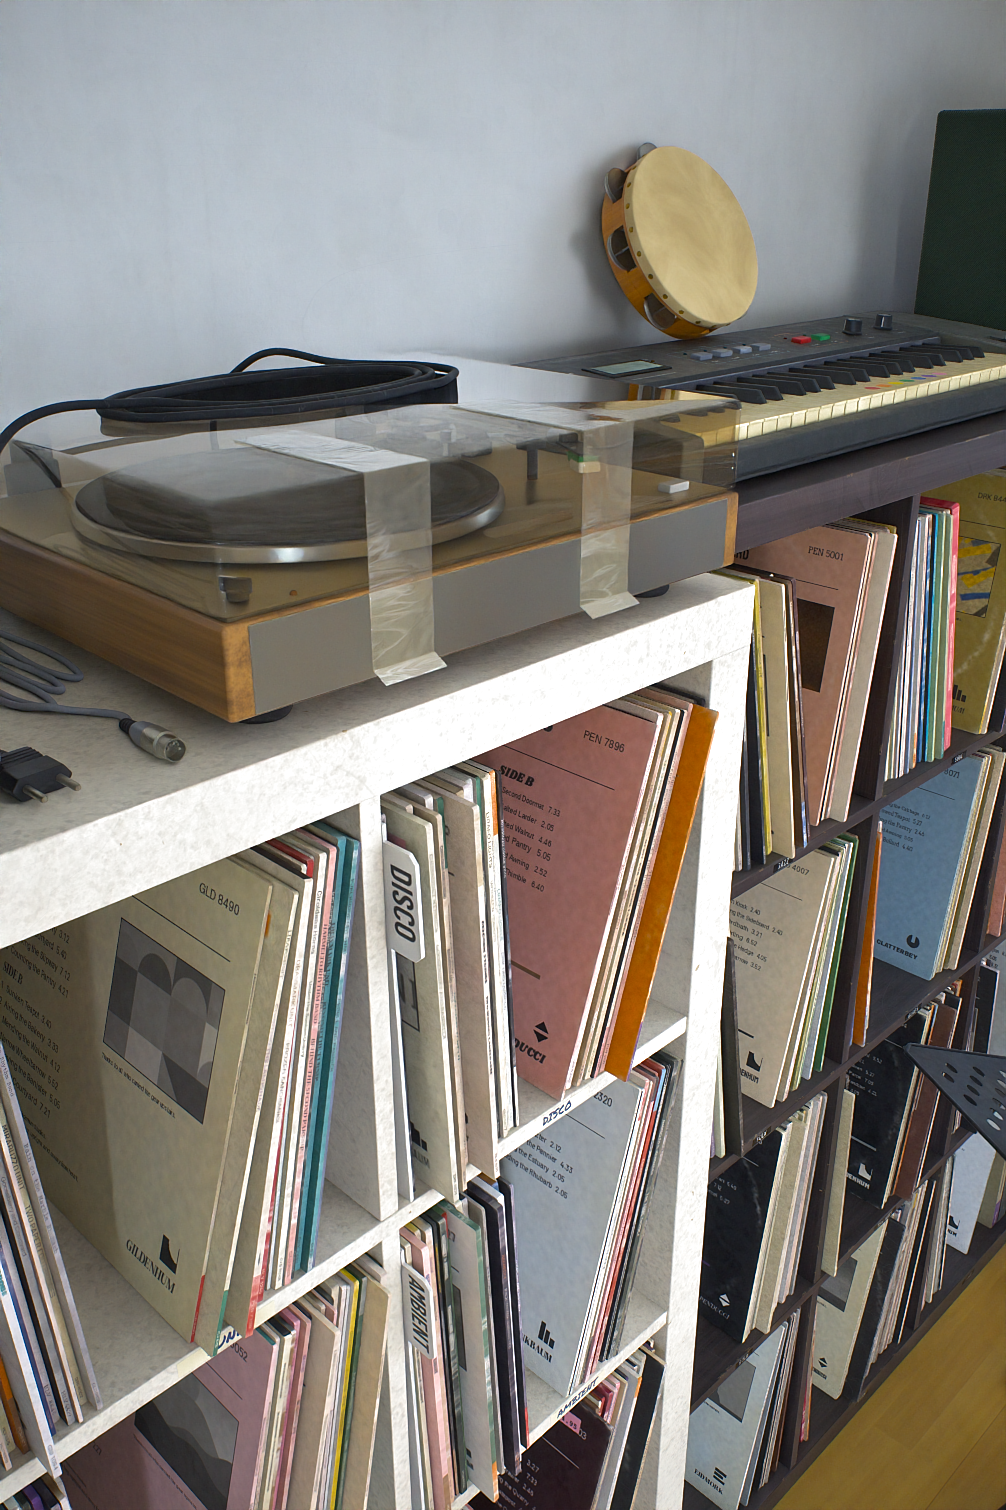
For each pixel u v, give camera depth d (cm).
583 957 105.5
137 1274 89.1
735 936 159.2
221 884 81.6
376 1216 95.2
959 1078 166.0
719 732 107.4
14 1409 76.4
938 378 144.6
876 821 152.0
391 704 82.0
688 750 104.4
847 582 136.7
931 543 145.1
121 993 89.6
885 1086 189.3
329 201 125.1
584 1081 109.4
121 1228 90.3
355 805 81.6
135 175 111.0
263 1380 91.6
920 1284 214.2
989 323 175.0
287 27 116.8
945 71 192.2
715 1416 189.3
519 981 109.9
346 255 128.2
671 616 97.9
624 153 150.8
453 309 139.7
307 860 79.8
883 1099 189.9
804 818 137.9
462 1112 98.0
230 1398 94.5
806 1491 196.8
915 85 187.8
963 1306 228.4
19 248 106.0
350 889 82.6
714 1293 173.0
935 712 156.2
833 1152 171.6
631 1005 108.5
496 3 132.1
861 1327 203.8
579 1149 120.7
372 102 125.3
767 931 156.0
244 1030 80.5
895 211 193.6
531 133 140.2
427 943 87.0
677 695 105.6
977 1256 233.1
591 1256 120.2
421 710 82.1
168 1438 100.7
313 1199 89.0
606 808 104.2
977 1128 154.5
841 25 172.0
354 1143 94.3
